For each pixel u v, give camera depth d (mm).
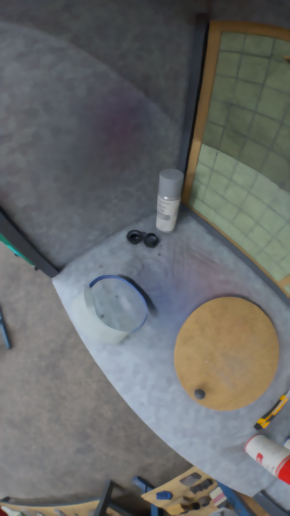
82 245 440
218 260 467
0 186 186
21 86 100
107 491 321
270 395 261
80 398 822
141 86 210
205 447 203
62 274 423
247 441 197
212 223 506
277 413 223
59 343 1023
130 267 445
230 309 358
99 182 333
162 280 428
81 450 581
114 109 223
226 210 432
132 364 315
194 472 419
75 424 702
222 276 439
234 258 473
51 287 1261
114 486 406
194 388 265
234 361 293
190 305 393
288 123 175
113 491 369
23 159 187
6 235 236
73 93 159
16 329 1026
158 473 514
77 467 476
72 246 414
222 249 489
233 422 235
